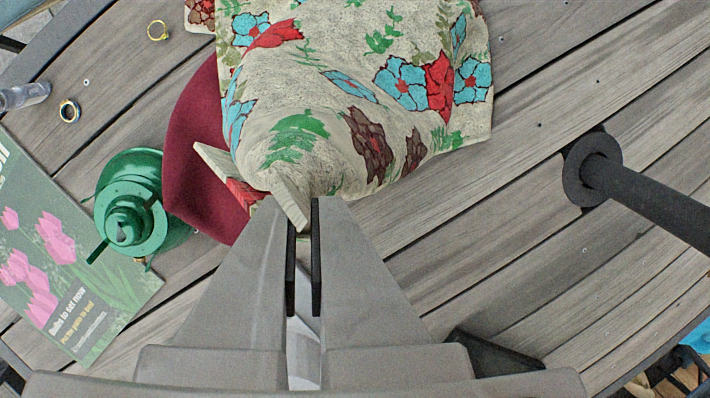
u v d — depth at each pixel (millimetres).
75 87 326
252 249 96
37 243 368
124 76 331
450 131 381
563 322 504
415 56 275
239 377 65
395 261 434
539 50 370
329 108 167
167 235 340
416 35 274
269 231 102
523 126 397
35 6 488
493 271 456
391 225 418
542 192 427
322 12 262
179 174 315
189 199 325
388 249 428
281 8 323
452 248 437
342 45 255
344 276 91
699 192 464
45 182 347
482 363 484
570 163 417
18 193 346
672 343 577
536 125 399
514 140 402
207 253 404
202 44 332
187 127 328
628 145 421
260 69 208
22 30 875
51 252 374
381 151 186
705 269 524
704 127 428
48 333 409
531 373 53
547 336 509
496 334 498
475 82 363
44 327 406
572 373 52
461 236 433
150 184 320
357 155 161
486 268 453
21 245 366
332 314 82
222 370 65
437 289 454
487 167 409
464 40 326
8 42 604
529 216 436
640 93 400
